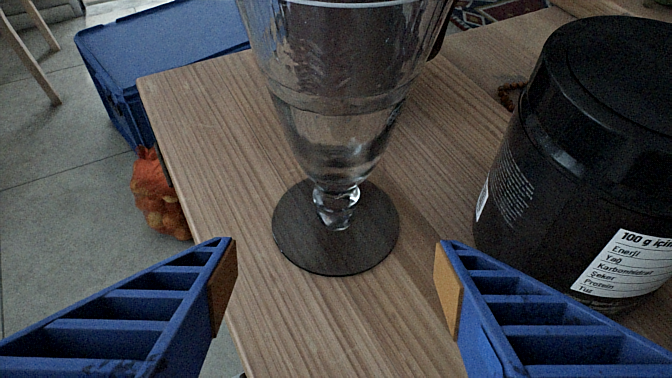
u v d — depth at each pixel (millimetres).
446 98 345
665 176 147
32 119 1564
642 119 152
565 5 511
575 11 503
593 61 175
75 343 82
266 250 249
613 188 161
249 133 313
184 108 329
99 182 1377
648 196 157
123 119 1411
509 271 106
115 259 1198
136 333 81
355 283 237
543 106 174
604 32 190
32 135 1509
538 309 93
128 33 1364
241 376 235
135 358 83
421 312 227
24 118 1566
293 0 122
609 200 163
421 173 292
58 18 2000
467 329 96
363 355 212
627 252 175
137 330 81
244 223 261
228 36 1365
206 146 303
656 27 196
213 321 102
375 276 240
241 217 264
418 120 327
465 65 438
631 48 183
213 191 277
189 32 1375
